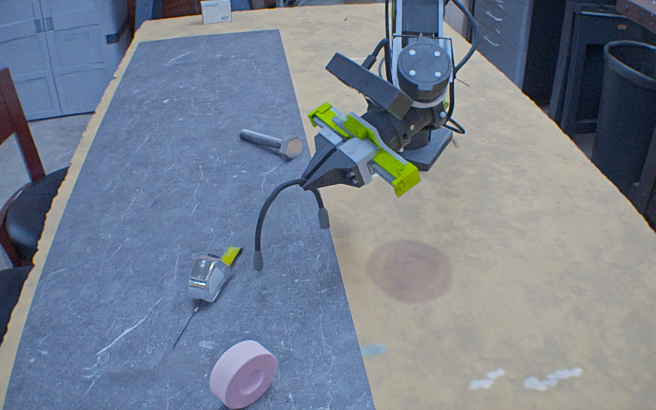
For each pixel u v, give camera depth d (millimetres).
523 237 777
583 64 2498
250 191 875
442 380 575
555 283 695
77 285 692
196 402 549
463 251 753
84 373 572
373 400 556
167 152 982
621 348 594
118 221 810
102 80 3197
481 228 796
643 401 526
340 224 806
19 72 3050
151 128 1064
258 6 3597
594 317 640
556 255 742
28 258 1239
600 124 2369
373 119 648
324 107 718
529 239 773
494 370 583
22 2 2805
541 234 782
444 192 874
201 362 594
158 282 701
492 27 3347
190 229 794
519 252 749
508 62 3197
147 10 2797
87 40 3035
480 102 1159
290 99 1163
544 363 586
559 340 613
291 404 550
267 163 945
